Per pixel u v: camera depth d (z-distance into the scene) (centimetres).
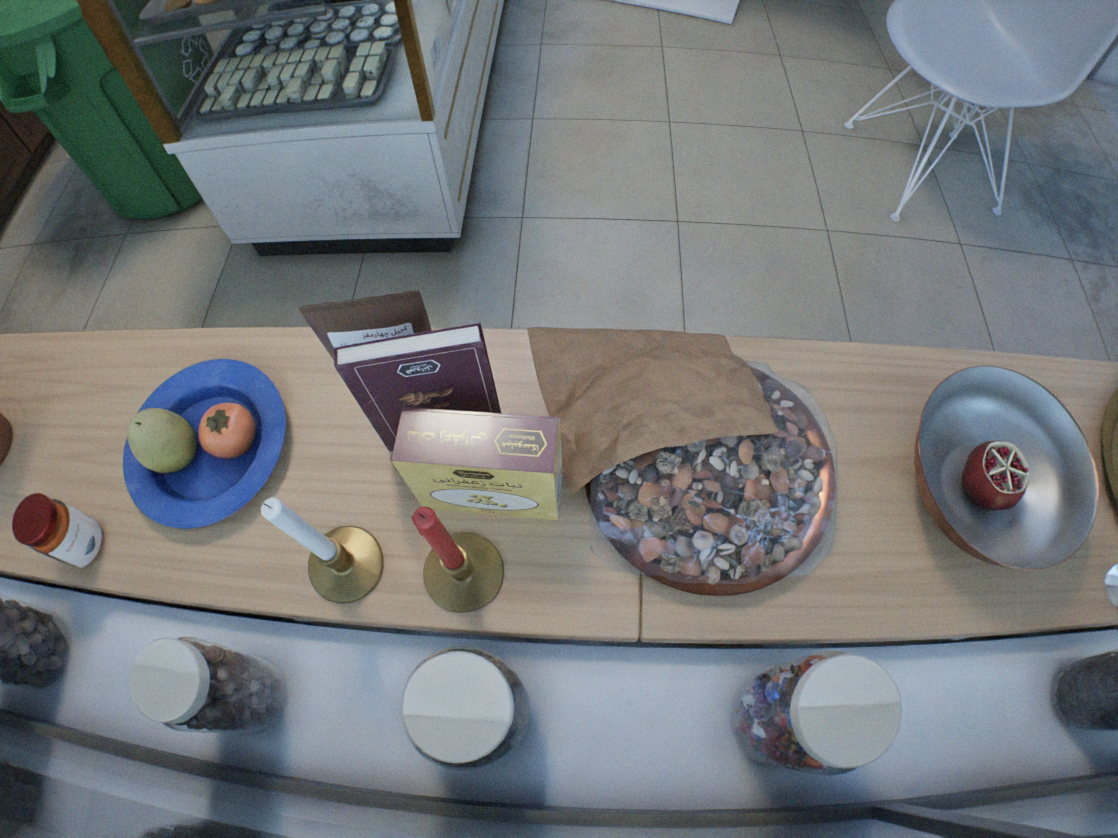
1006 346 145.1
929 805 60.0
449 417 65.5
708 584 70.2
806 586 71.2
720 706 69.8
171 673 55.0
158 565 75.1
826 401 81.1
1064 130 182.1
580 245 161.9
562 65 195.1
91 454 82.2
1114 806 45.8
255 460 78.7
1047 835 35.0
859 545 72.9
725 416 71.2
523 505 72.1
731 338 85.6
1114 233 161.5
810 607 70.2
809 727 48.5
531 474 63.1
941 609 68.9
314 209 145.0
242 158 130.0
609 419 74.6
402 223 149.0
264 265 164.4
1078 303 150.4
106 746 65.8
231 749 69.1
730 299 153.2
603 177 172.0
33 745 53.5
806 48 198.1
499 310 154.3
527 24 206.9
